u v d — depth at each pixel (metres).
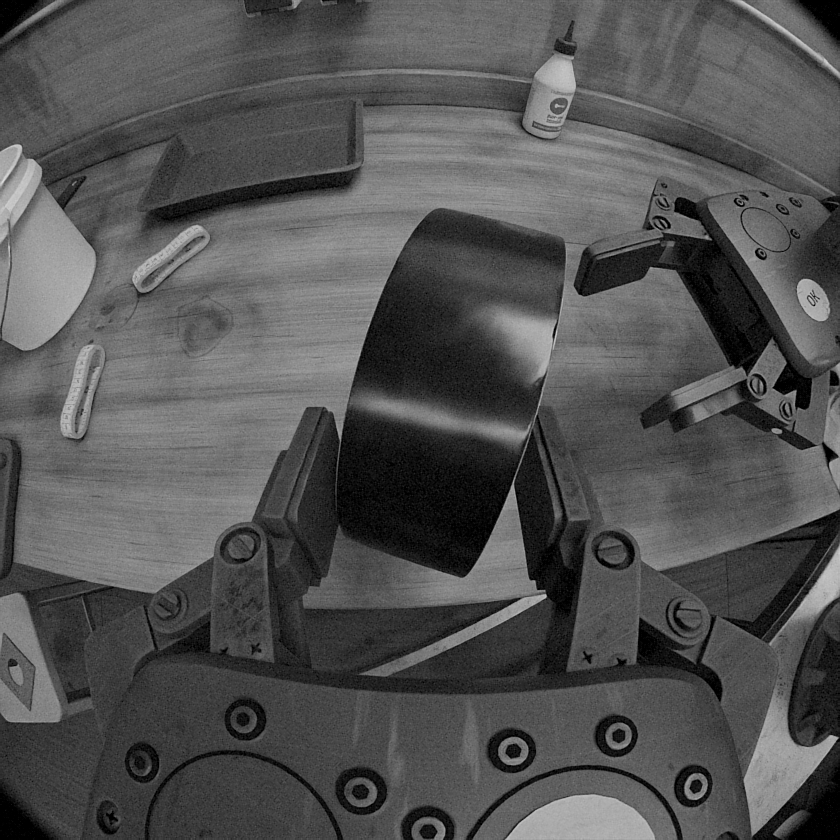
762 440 0.325
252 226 0.384
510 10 0.333
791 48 0.239
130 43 0.287
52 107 0.321
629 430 0.323
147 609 0.064
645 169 0.460
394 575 0.279
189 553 0.275
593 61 0.397
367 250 0.374
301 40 0.368
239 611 0.058
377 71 0.420
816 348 0.100
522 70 0.432
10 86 0.238
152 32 0.285
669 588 0.061
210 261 0.367
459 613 1.054
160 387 0.320
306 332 0.341
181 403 0.316
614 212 0.416
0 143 0.321
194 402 0.316
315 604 0.269
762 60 0.289
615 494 0.304
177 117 0.423
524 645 1.024
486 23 0.357
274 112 0.416
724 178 0.488
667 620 0.056
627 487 0.306
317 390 0.324
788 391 0.127
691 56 0.339
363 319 0.347
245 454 0.304
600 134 0.483
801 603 0.263
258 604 0.059
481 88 0.447
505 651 1.017
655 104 0.449
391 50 0.402
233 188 0.355
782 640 0.250
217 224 0.386
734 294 0.132
